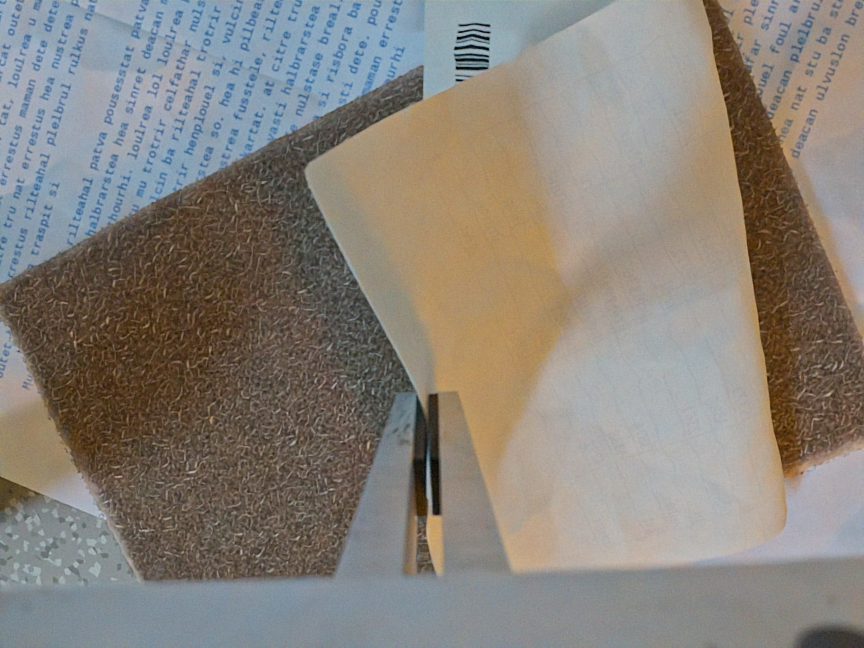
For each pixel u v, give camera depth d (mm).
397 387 191
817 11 177
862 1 176
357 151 132
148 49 190
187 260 191
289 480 196
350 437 193
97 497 201
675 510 179
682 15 155
